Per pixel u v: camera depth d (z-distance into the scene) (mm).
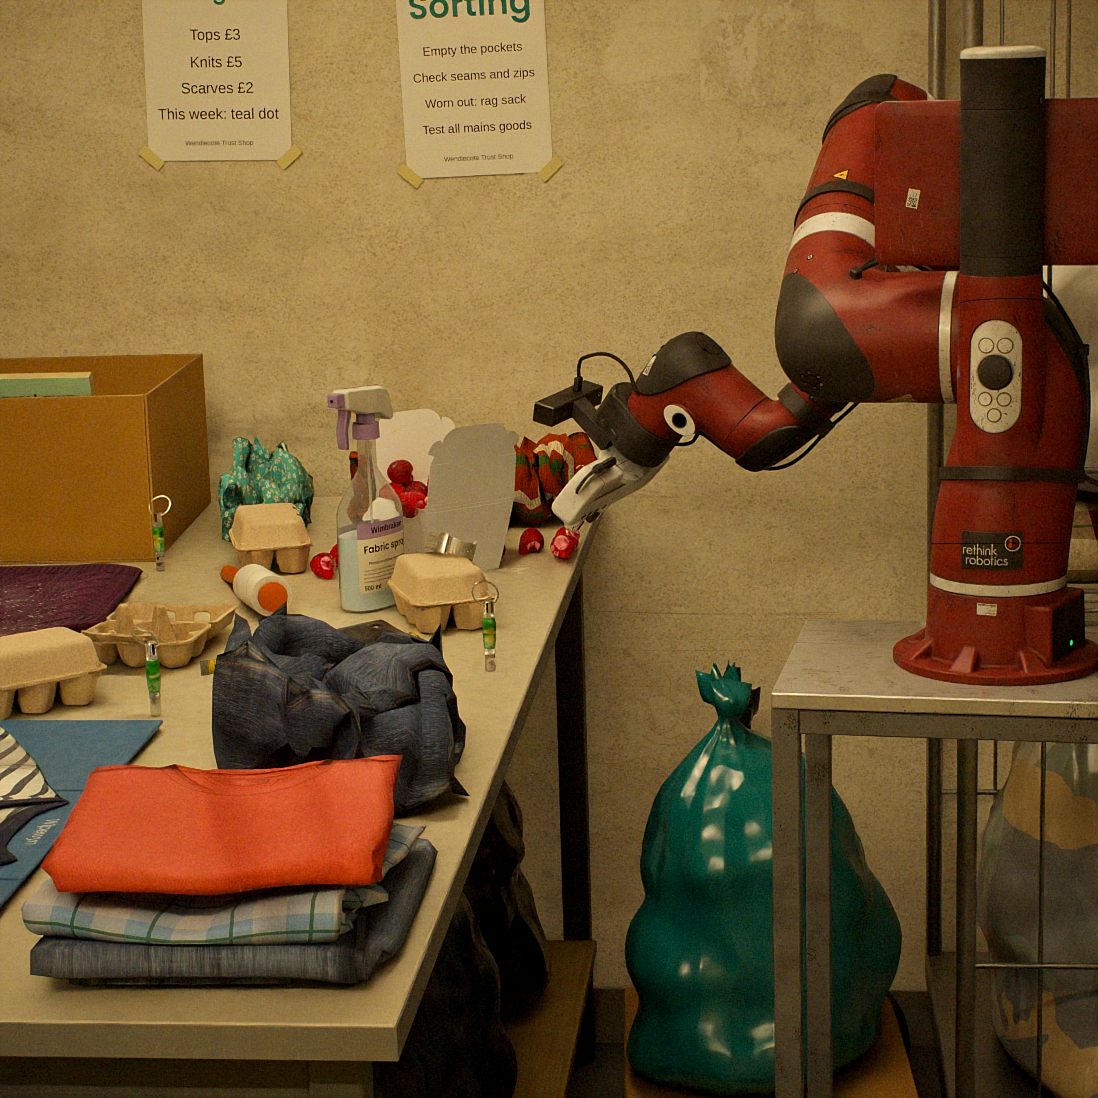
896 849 3691
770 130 3486
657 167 3512
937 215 2449
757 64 3469
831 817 2737
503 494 3096
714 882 2905
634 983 2978
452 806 2185
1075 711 2350
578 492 3066
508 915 3324
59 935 1784
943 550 2457
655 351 3568
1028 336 2402
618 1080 3658
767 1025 2915
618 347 3572
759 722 3670
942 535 2458
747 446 2999
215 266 3604
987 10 3424
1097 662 2455
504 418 3610
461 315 3584
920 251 2462
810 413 2963
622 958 3769
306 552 3129
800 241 2624
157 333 3633
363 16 3507
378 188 3557
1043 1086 3152
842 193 2652
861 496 3584
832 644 2588
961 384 2436
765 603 3631
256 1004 1755
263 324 3615
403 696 2207
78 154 3588
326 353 3615
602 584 3648
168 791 1957
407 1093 2496
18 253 3628
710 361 3005
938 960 3641
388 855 1911
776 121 3483
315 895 1765
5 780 2252
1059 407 2436
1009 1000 3221
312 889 1773
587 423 3136
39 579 3074
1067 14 3368
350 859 1758
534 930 3401
